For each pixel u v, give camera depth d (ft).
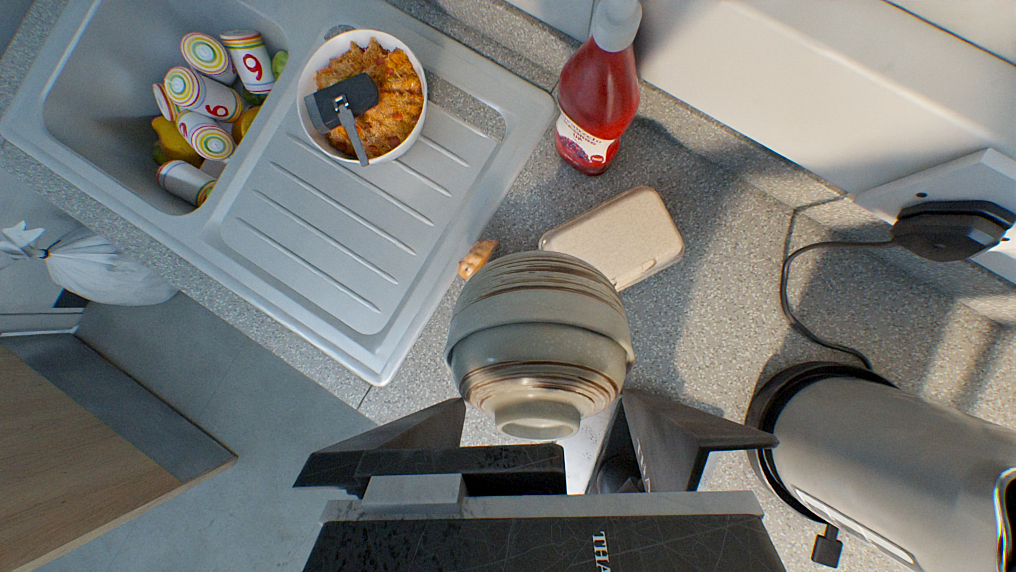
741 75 0.845
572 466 1.367
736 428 0.310
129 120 1.938
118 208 1.589
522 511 0.260
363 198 1.529
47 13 1.654
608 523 0.245
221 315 1.554
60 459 3.495
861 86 0.716
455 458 0.284
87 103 1.772
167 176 1.744
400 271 1.509
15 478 3.168
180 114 1.776
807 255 1.371
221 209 1.565
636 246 1.197
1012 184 0.693
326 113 1.266
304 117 1.338
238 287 1.536
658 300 1.411
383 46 1.358
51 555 2.912
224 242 1.574
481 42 1.490
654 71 0.985
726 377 1.384
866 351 1.347
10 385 3.838
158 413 4.560
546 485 0.279
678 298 1.405
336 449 0.328
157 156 1.988
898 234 0.871
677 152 1.417
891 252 1.289
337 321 1.519
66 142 1.671
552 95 1.461
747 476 1.371
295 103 1.562
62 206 1.626
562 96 1.057
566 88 1.012
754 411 1.334
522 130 1.460
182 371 4.778
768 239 1.383
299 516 4.607
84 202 1.617
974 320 1.321
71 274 3.757
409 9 1.517
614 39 0.771
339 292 1.528
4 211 3.759
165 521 4.750
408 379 1.483
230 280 1.540
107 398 4.342
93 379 4.461
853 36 0.691
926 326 1.333
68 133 1.721
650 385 1.406
